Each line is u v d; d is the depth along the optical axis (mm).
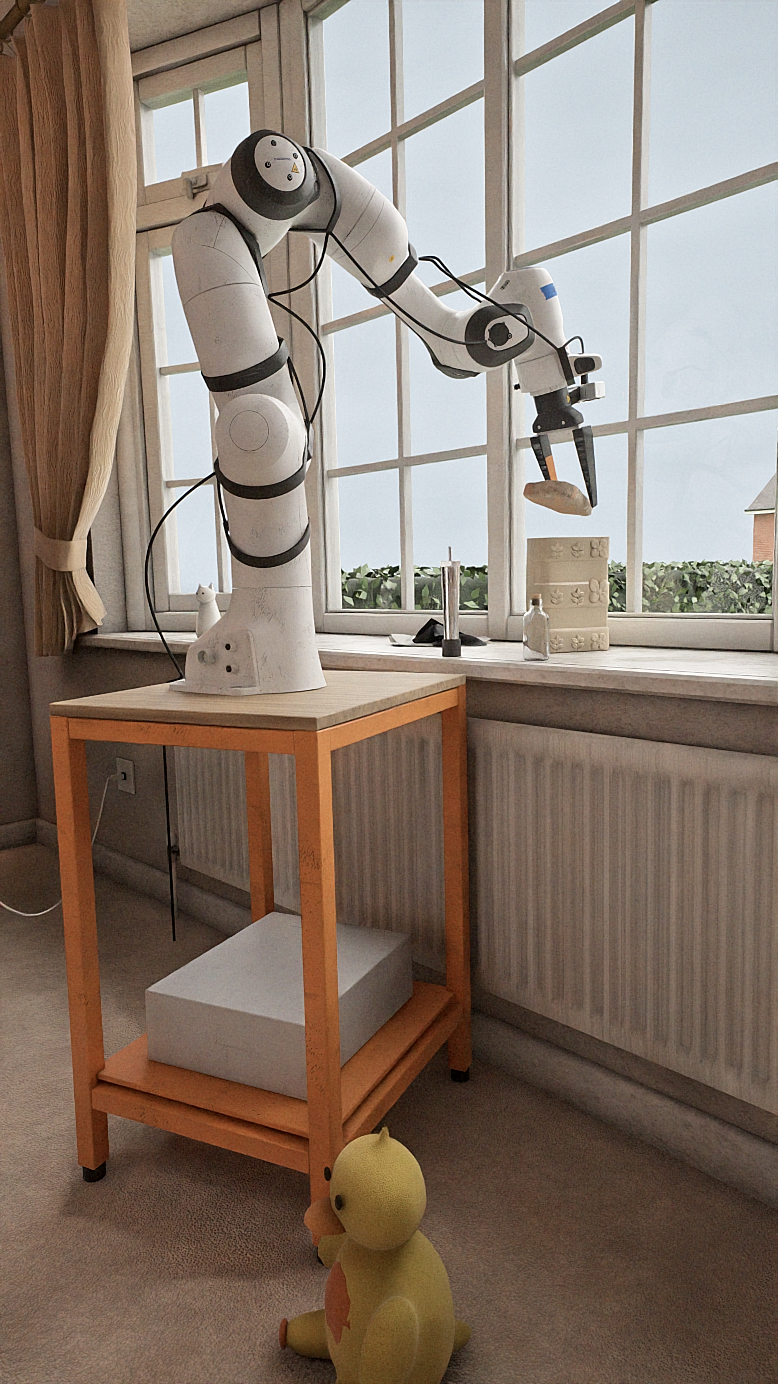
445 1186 1222
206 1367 959
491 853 1431
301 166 1178
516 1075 1476
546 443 1539
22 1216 1192
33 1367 967
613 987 1283
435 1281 905
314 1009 1052
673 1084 1278
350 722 1080
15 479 2766
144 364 2425
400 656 1547
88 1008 1221
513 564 1798
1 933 2149
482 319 1373
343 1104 1151
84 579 2407
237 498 1197
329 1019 1053
